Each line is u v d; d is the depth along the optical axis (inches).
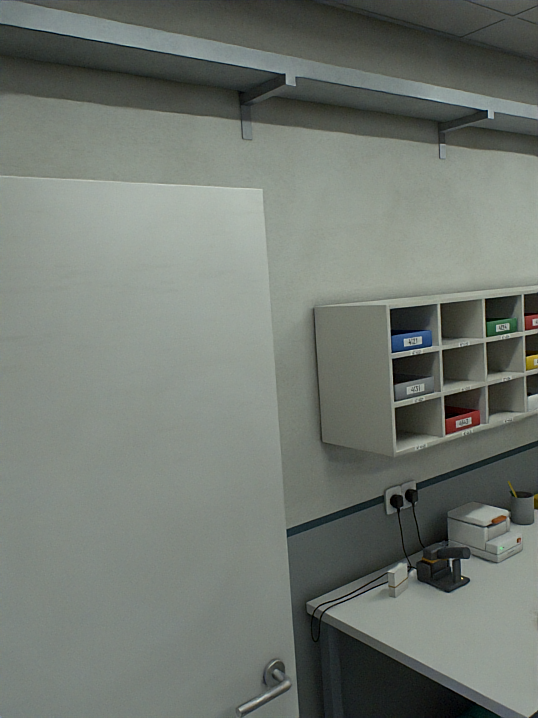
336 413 72.91
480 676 58.63
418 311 72.21
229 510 48.56
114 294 42.08
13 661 38.91
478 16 80.19
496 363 83.55
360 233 78.15
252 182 68.35
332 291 75.83
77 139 56.96
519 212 97.96
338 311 70.70
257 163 68.63
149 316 43.74
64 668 40.93
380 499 82.26
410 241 83.57
